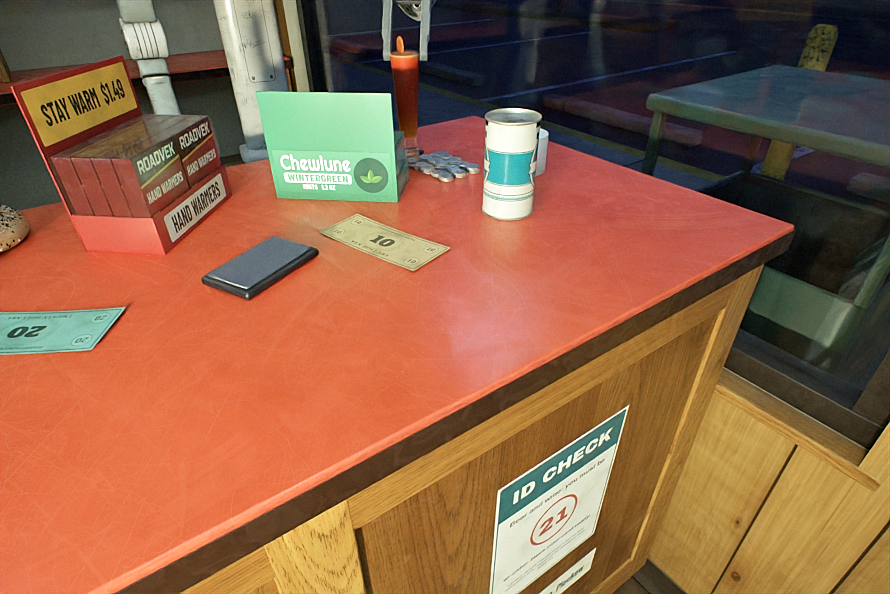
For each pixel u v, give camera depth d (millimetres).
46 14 1634
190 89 1954
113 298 530
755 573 910
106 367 442
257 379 427
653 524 1004
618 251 596
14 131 1720
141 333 481
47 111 549
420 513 491
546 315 495
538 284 540
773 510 836
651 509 946
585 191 741
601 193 735
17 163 1763
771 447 801
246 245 621
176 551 307
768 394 820
